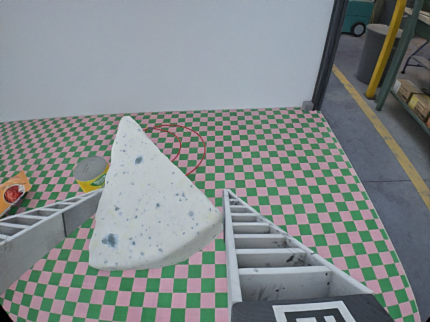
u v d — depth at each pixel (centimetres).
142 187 14.6
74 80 73.2
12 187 51.0
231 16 61.6
